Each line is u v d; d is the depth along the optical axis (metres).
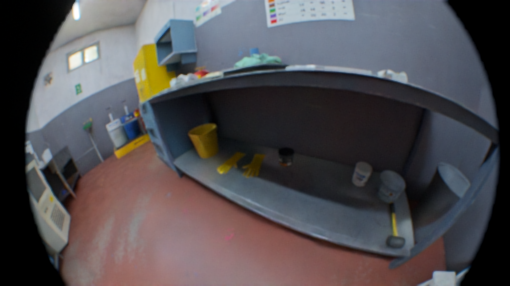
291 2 0.597
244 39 0.932
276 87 1.036
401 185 0.569
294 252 0.687
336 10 0.503
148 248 0.662
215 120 1.634
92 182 1.315
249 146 1.402
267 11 0.709
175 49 1.012
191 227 0.871
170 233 0.808
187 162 1.248
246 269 0.618
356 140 0.892
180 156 1.365
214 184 0.962
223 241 0.784
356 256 0.567
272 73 0.331
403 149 0.687
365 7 0.391
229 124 1.535
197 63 1.323
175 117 1.259
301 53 0.798
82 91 1.178
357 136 0.874
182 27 0.955
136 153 2.109
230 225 0.893
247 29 0.868
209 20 0.951
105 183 1.308
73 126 1.156
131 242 0.664
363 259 0.535
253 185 0.928
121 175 1.486
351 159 0.981
